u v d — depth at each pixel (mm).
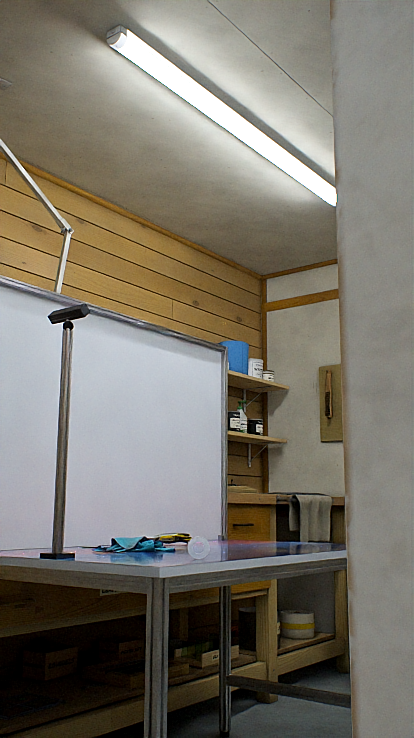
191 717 2888
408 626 76
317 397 4182
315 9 2127
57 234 3210
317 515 3346
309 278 4349
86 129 2809
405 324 81
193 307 3960
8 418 2063
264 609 3183
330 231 3819
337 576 3808
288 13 2145
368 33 91
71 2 2105
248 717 2893
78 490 2247
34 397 2148
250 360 4089
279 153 2923
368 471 82
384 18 90
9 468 2046
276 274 4482
